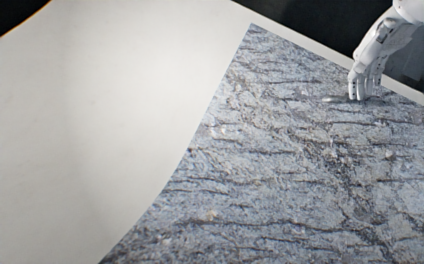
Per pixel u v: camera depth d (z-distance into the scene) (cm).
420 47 93.4
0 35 131.6
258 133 51.5
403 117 51.6
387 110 51.7
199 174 51.2
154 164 51.4
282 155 51.4
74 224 51.1
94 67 52.1
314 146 51.4
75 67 52.1
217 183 51.1
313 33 131.8
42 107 51.8
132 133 51.6
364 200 51.0
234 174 51.2
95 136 51.6
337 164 51.3
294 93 51.8
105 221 51.0
